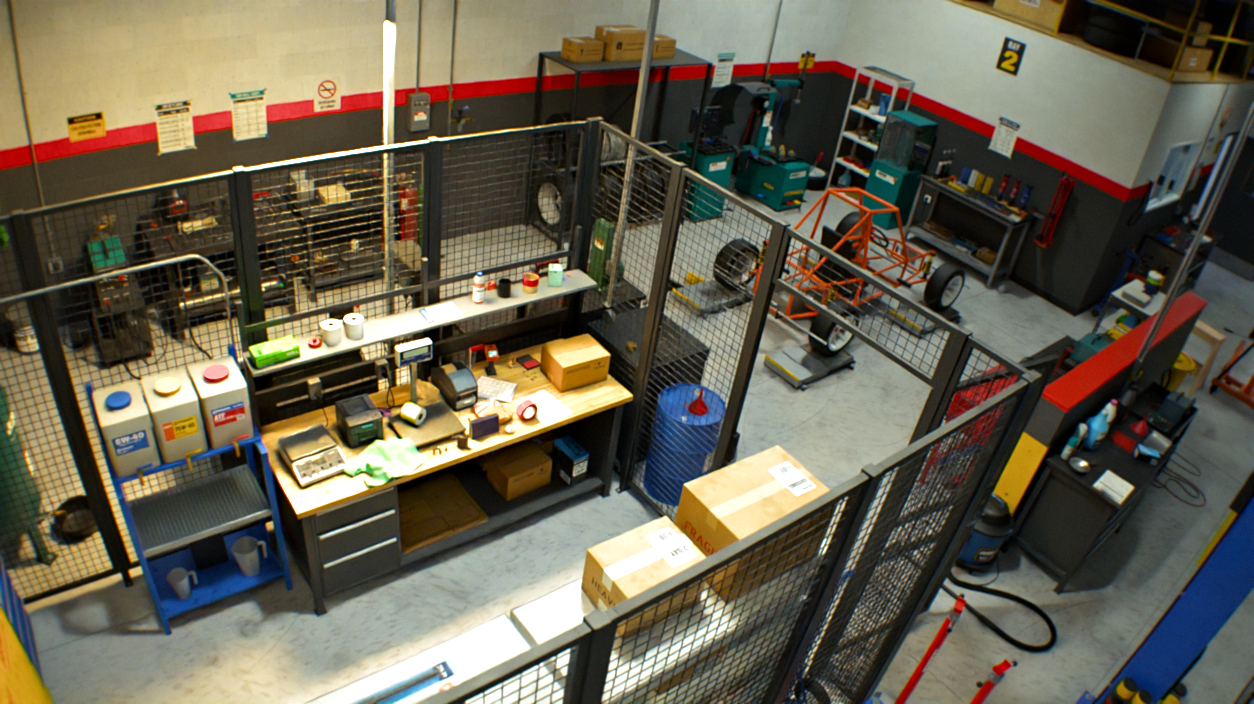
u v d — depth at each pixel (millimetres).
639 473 6015
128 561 4416
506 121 8331
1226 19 9420
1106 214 8637
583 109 8860
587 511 5618
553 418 4974
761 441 6519
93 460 3970
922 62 9998
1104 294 9682
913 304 3532
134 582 4486
